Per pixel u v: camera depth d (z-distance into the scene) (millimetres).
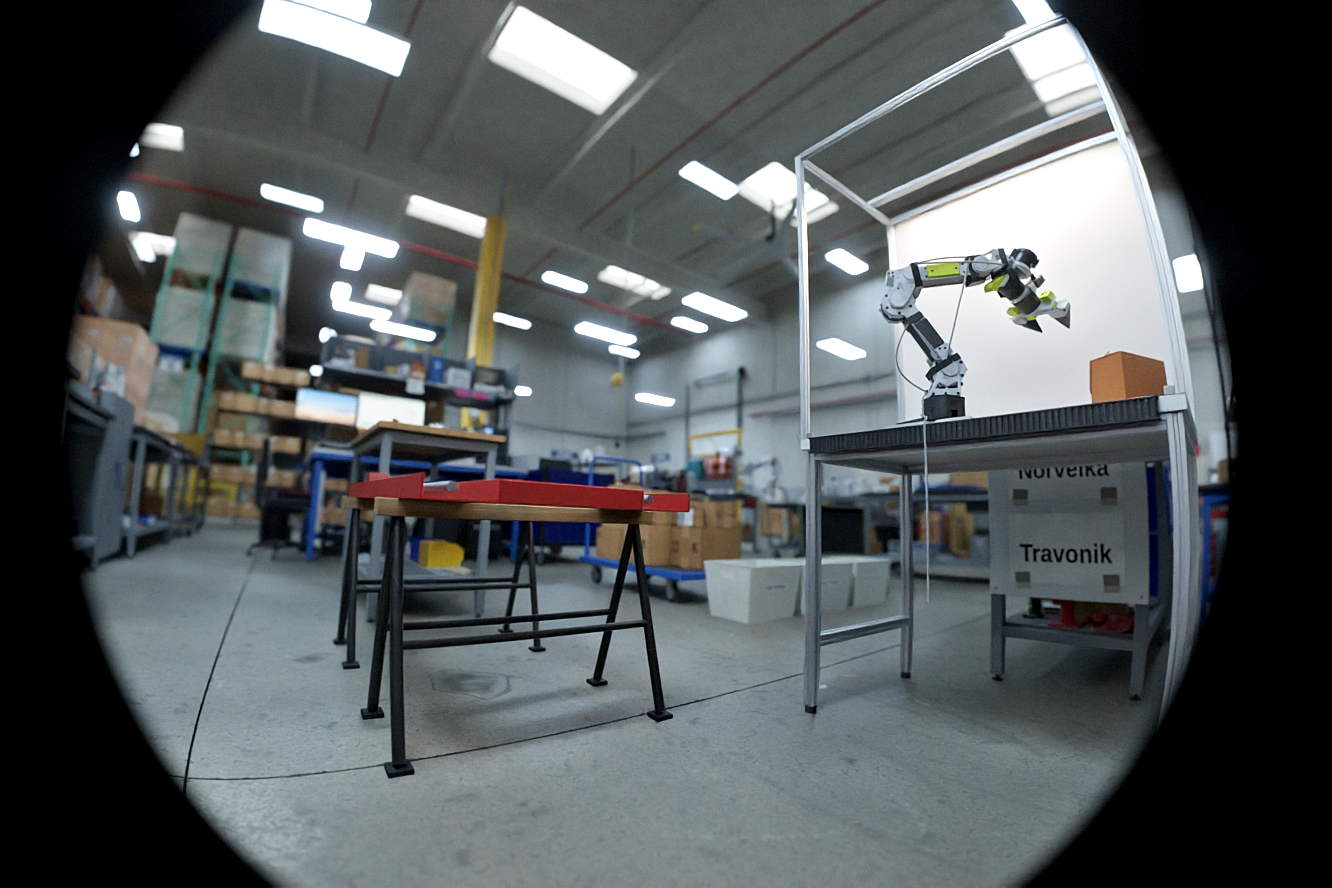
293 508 4165
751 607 2610
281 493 4064
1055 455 1395
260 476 4096
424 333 10877
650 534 3374
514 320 17691
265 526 4836
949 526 8601
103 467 2443
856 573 3194
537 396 19685
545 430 19748
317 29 3494
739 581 2648
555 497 1115
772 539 8174
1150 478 2096
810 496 1473
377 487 1356
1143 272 1264
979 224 1694
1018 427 1006
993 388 1611
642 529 3434
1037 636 1538
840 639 1463
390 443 2280
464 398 5804
